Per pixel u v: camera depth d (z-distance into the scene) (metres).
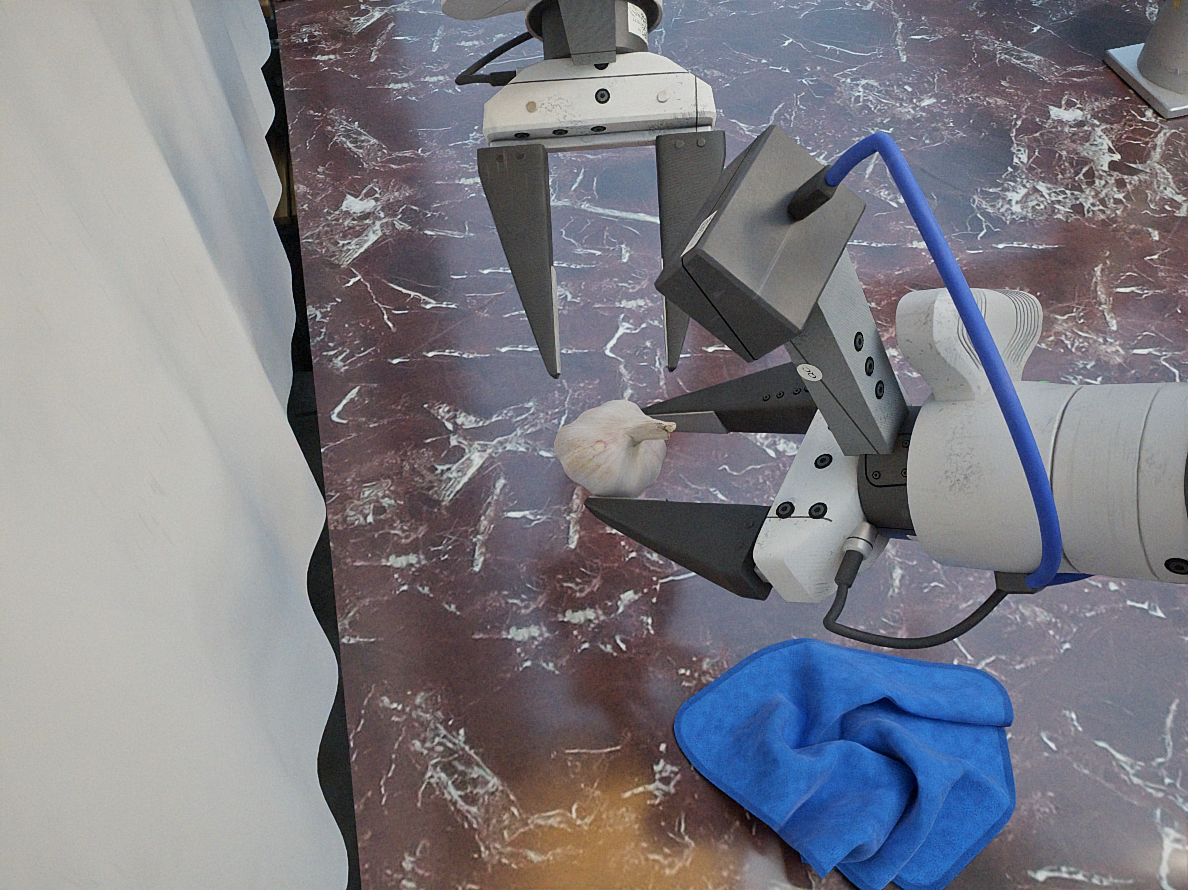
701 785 0.553
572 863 0.529
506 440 0.709
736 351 0.341
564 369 0.751
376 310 0.796
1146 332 0.759
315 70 1.016
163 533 0.381
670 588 0.631
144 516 0.367
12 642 0.244
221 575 0.433
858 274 0.808
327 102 0.980
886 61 0.999
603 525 0.662
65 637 0.267
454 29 1.059
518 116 0.505
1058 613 0.614
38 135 0.329
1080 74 0.974
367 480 0.690
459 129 0.947
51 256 0.307
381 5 1.093
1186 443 0.307
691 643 0.607
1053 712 0.575
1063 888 0.517
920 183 0.878
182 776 0.337
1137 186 0.866
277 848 0.427
